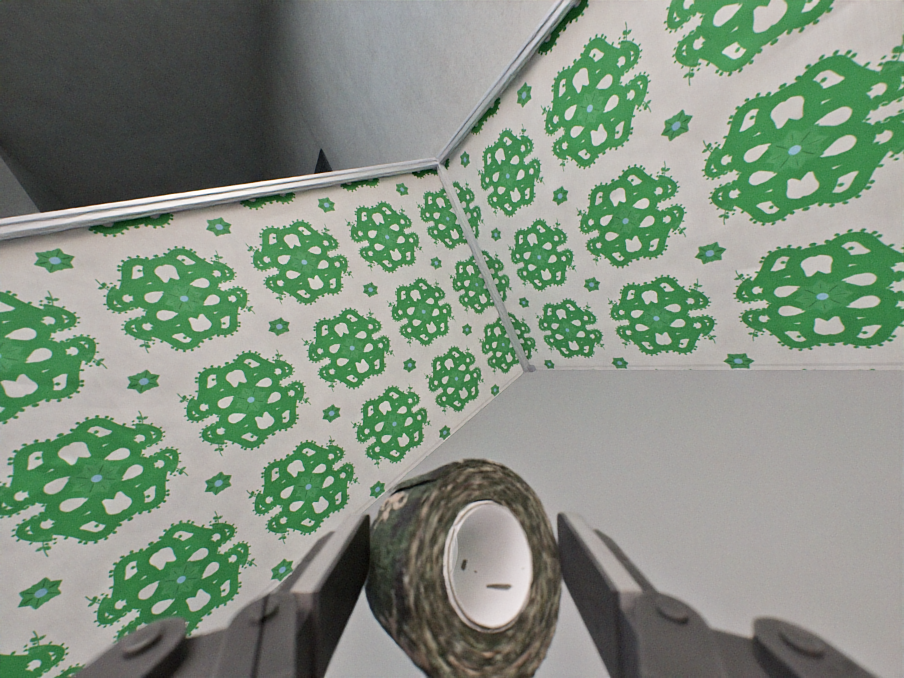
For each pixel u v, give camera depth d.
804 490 0.304
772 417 0.398
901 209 0.327
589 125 0.508
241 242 0.535
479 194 0.754
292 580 0.073
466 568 0.117
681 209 0.468
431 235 0.774
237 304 0.524
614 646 0.063
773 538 0.279
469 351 0.812
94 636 0.400
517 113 0.589
